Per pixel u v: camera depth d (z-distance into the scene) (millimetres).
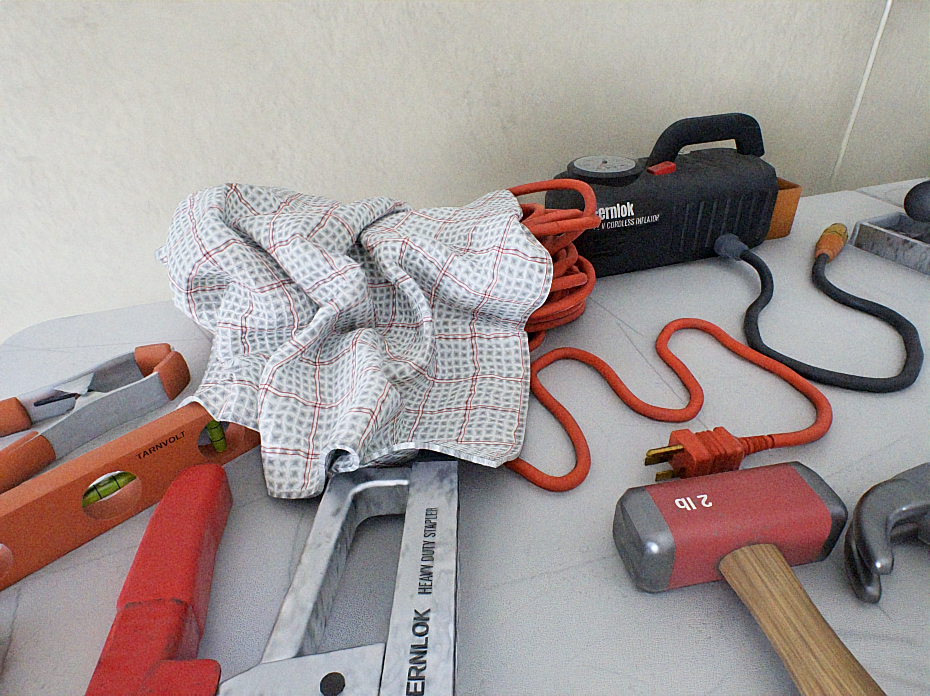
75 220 578
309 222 380
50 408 400
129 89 537
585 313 495
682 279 540
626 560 280
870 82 761
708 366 424
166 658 211
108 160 560
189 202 422
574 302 432
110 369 418
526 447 362
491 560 294
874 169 838
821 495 269
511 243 379
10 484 344
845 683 211
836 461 341
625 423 376
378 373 330
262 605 279
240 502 334
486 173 675
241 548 307
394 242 390
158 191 587
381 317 433
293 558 300
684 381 402
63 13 496
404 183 654
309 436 340
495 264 380
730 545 259
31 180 551
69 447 374
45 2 489
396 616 221
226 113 569
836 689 210
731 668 245
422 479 299
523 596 277
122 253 606
